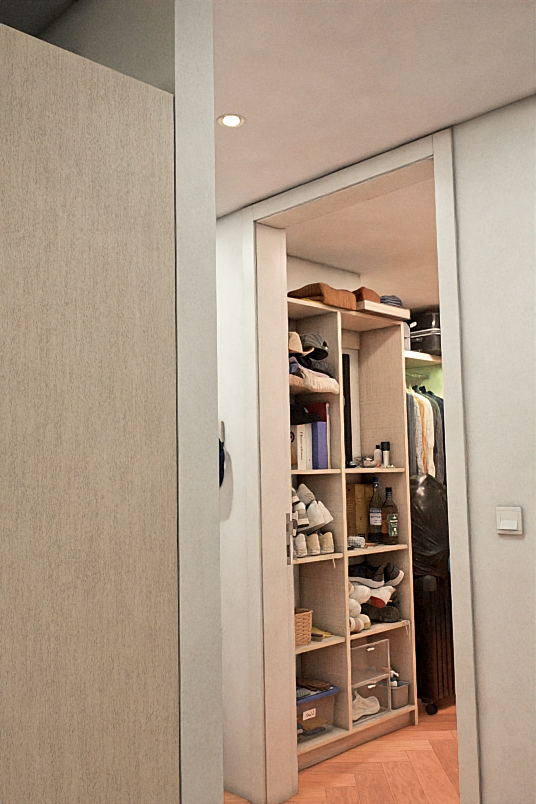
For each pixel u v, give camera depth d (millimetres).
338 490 3670
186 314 1485
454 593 2407
